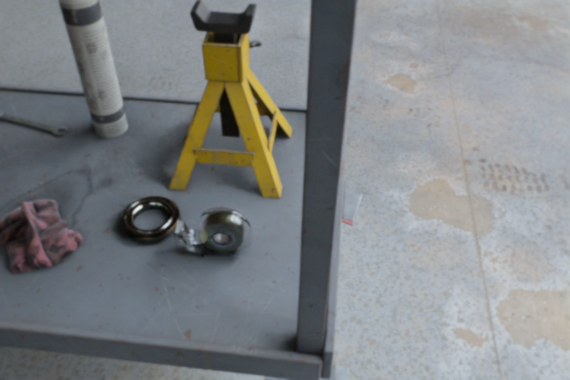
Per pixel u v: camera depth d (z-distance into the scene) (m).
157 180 0.871
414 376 0.959
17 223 0.779
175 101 1.016
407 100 1.540
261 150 0.816
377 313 1.049
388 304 1.064
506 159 1.363
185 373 0.963
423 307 1.059
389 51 1.726
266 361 0.653
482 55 1.709
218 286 0.727
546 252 1.155
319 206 0.489
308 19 1.874
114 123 0.931
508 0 1.973
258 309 0.702
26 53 1.719
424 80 1.611
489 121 1.472
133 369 0.969
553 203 1.256
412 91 1.571
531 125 1.460
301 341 0.639
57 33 1.807
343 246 1.166
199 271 0.744
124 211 0.804
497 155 1.374
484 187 1.293
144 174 0.881
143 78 1.619
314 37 0.380
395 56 1.705
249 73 0.819
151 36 1.793
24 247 0.753
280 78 1.619
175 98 1.018
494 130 1.445
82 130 0.961
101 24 0.826
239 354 0.652
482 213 1.234
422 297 1.075
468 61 1.684
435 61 1.684
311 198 0.483
